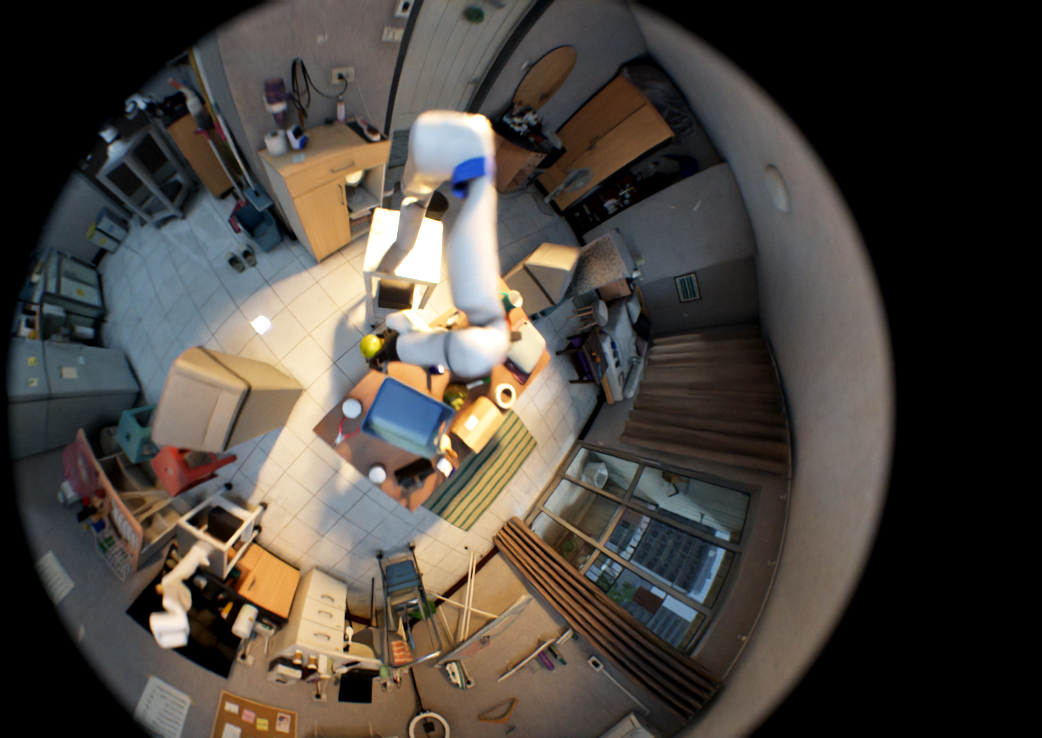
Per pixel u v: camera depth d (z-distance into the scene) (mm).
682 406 1266
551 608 1048
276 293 956
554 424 2068
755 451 488
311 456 1169
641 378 2099
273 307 964
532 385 1871
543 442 2020
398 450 691
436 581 1674
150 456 420
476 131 104
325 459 1210
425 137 105
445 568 1697
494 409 752
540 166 1200
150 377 532
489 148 121
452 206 1359
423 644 1269
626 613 608
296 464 1127
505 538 1750
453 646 1142
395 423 673
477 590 1581
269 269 900
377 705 508
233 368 544
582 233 2040
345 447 616
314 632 659
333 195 616
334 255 1076
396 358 364
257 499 1004
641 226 1307
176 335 629
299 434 1127
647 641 370
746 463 519
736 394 810
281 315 997
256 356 958
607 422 2115
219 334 812
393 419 669
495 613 1271
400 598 973
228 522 693
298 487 1137
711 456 815
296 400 1080
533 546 1484
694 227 780
